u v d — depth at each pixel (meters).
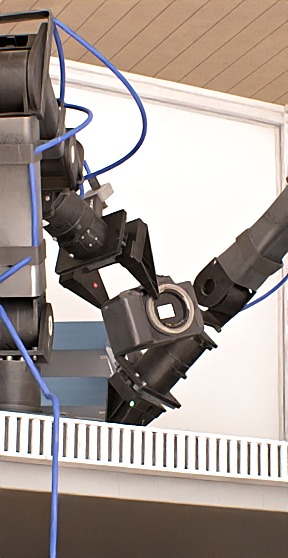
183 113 3.040
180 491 1.570
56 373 2.484
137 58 5.214
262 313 2.996
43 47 1.589
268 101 5.553
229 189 3.040
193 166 3.017
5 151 1.547
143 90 2.965
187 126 3.036
